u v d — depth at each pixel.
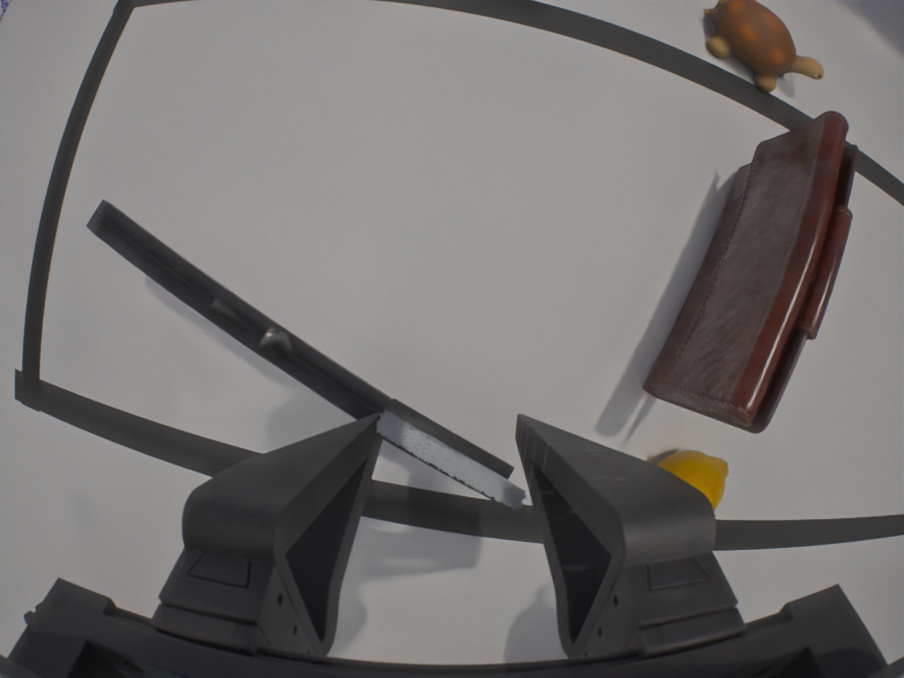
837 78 0.250
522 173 0.246
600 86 0.245
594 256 0.250
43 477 0.242
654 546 0.065
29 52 0.222
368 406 0.144
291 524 0.073
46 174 0.232
